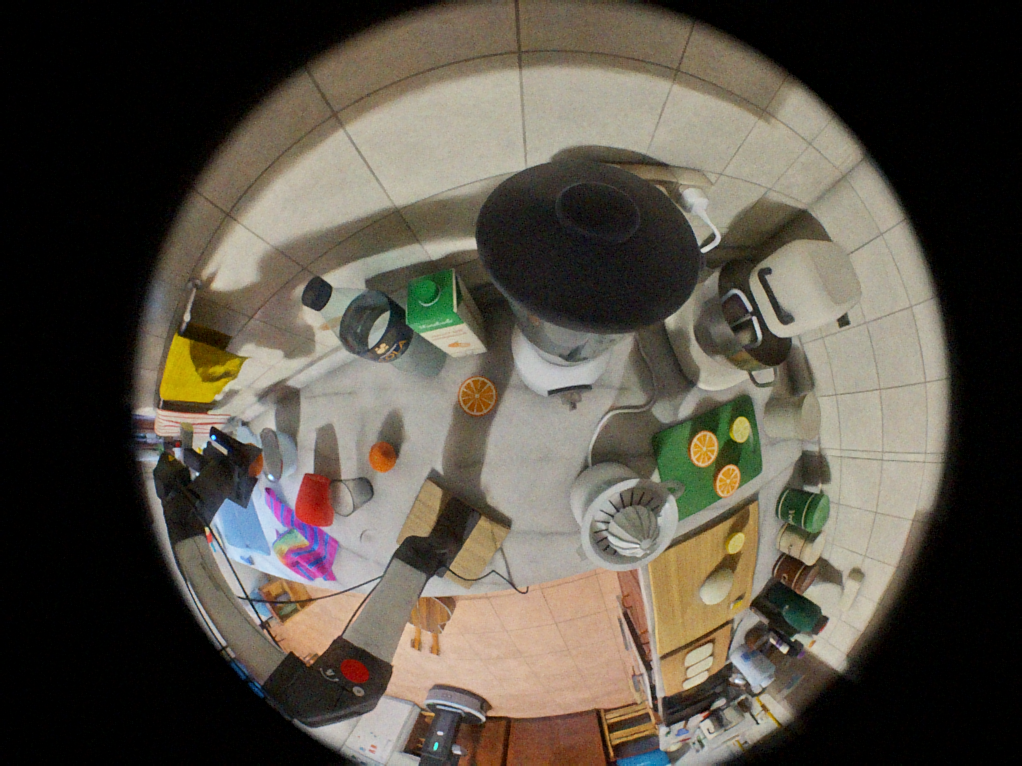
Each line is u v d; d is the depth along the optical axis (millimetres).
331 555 437
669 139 165
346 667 78
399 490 474
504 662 1234
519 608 1287
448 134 133
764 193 233
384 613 185
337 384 492
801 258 159
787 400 414
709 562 442
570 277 125
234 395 323
